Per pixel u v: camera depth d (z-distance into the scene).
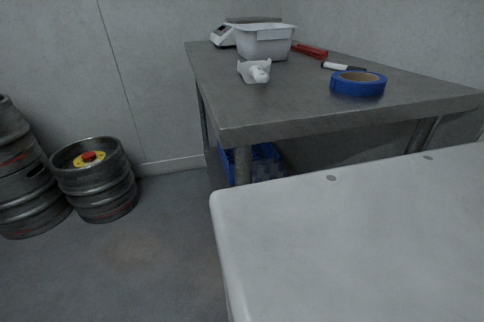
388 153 0.755
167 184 1.627
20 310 0.974
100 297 1.003
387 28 0.686
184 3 1.199
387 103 0.434
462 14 0.509
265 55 0.741
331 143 1.057
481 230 0.231
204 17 1.255
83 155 1.277
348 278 0.195
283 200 0.274
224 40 0.988
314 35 1.047
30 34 1.122
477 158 0.331
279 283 0.193
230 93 0.509
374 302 0.179
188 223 1.331
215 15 1.262
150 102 1.433
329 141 1.070
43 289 1.042
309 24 1.071
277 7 1.313
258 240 0.229
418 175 0.303
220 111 0.427
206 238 1.242
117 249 1.200
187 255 1.160
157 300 0.986
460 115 0.541
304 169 1.366
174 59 1.333
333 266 0.204
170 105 1.474
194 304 0.968
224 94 0.505
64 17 1.117
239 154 0.441
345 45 0.866
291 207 0.264
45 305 0.986
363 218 0.247
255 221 0.249
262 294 0.186
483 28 0.480
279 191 0.287
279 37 0.703
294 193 0.283
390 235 0.228
